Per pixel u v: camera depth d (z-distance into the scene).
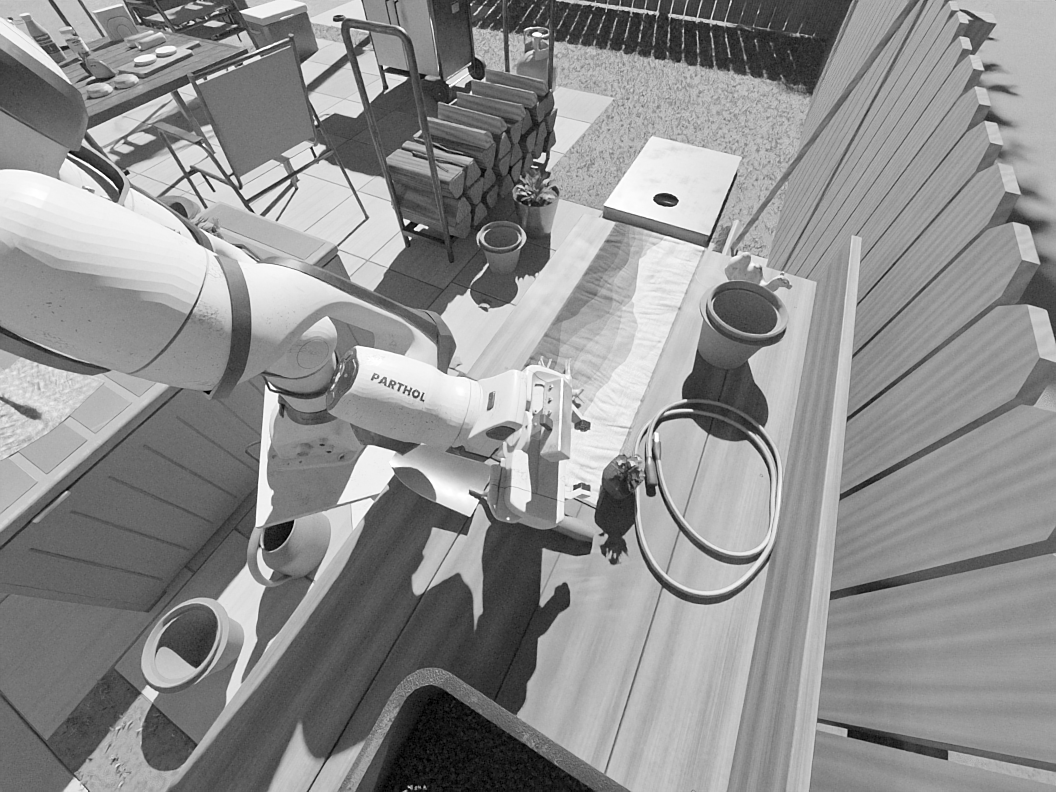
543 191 2.199
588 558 0.572
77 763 1.097
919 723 0.352
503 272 2.167
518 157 2.384
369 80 3.606
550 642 0.517
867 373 0.689
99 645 1.252
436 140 2.094
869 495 0.552
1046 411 0.356
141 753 1.111
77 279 0.238
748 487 0.628
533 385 0.531
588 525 0.581
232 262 0.317
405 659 0.507
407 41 1.429
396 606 0.540
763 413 0.700
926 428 0.497
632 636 0.520
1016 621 0.311
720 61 3.811
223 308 0.302
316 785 0.442
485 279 2.162
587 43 4.042
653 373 0.745
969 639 0.340
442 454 0.638
